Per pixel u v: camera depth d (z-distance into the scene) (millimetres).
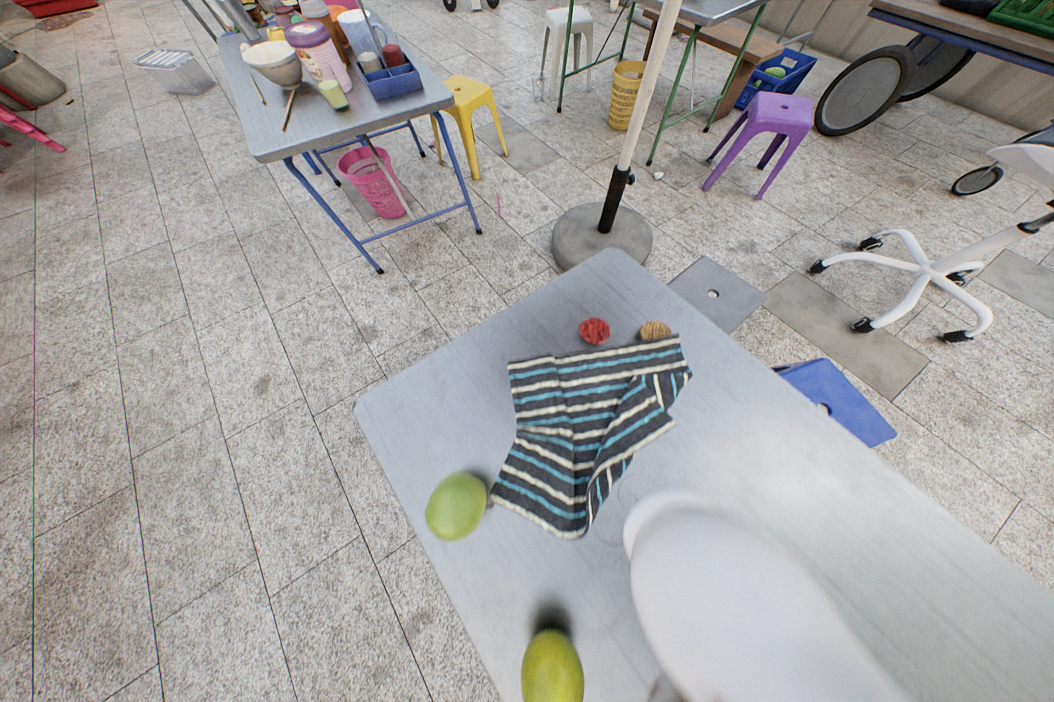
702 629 81
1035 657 265
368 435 364
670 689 262
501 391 385
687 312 430
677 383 366
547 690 220
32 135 1451
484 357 406
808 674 65
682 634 85
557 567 302
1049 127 1001
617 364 393
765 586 82
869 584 290
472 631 282
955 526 309
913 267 905
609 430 343
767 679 67
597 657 272
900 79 1165
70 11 2381
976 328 865
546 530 316
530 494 328
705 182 1282
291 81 720
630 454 318
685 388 381
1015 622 275
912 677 261
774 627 74
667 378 374
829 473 334
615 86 1412
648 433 335
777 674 67
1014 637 271
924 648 269
